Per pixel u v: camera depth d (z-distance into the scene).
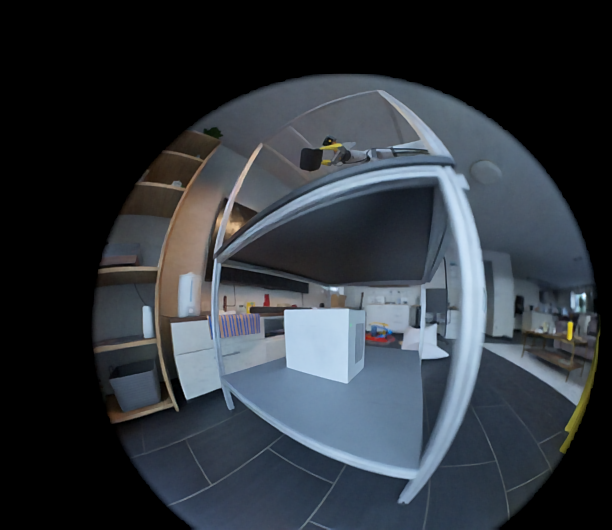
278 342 1.206
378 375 0.703
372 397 0.506
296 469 0.352
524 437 0.209
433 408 0.693
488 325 3.012
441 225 0.288
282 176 1.224
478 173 0.640
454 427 0.164
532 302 3.172
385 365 0.841
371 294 3.963
